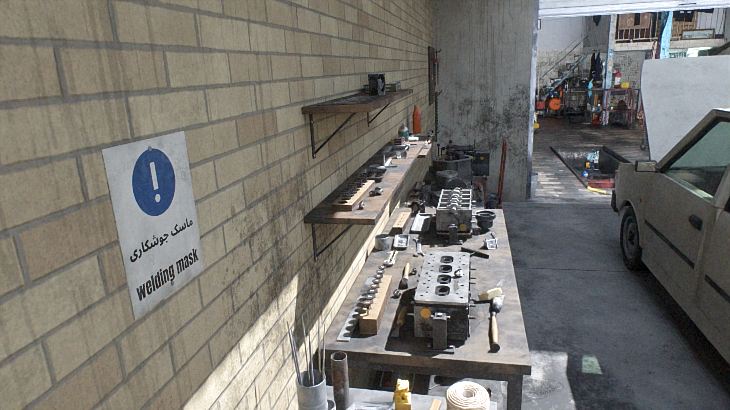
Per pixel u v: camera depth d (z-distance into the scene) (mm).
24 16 544
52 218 586
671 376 2671
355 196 1583
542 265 4222
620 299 3557
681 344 2962
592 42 14257
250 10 1096
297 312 1419
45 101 574
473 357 1436
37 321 567
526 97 5817
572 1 5561
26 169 550
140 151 737
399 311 1730
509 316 1658
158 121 782
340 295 1879
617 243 4634
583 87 15165
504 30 5666
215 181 959
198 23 891
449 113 6061
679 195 3051
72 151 614
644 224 3603
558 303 3547
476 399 1184
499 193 5985
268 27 1193
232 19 1016
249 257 1109
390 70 2921
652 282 3798
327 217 1439
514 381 1431
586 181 7067
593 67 13660
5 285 527
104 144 668
